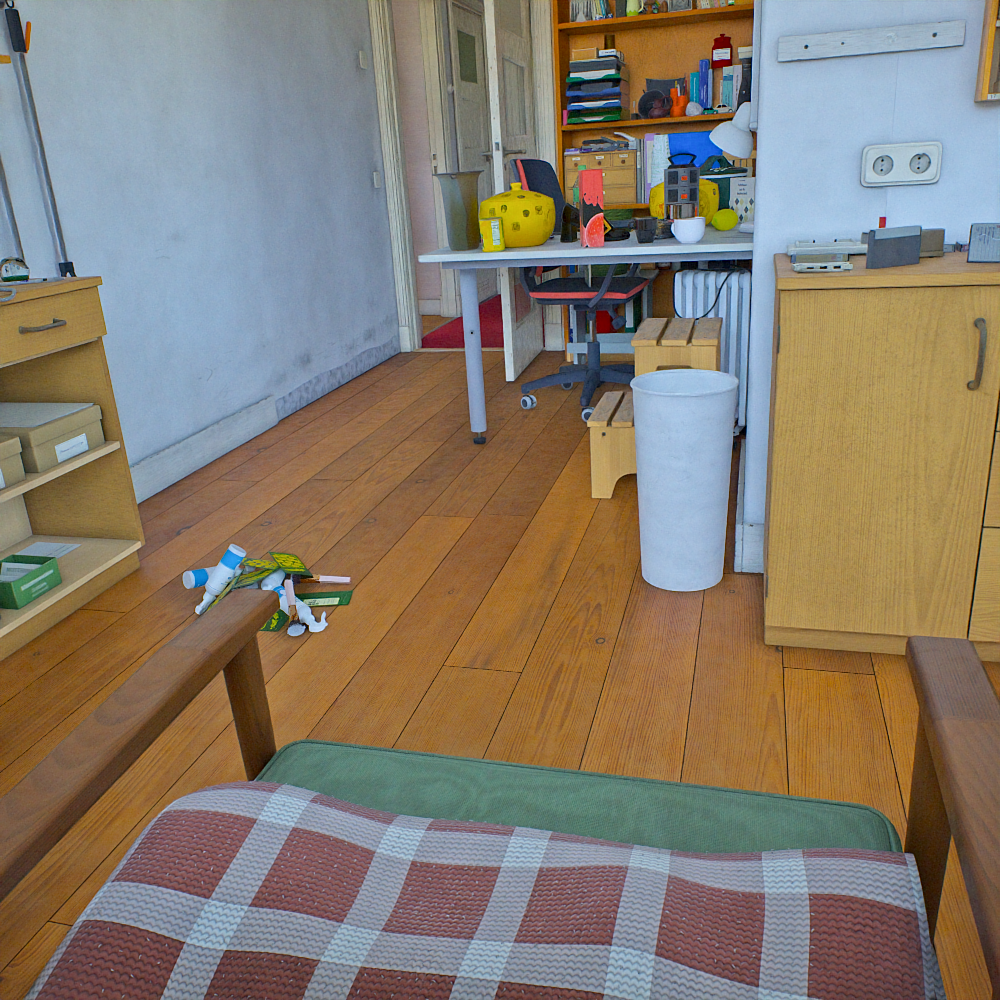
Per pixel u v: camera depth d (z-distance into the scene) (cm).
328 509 290.0
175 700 81.0
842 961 61.0
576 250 285.4
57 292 212.9
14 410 233.6
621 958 62.2
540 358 492.6
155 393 315.6
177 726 179.0
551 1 450.8
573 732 169.1
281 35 389.3
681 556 216.7
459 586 230.9
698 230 279.7
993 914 52.9
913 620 179.1
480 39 676.8
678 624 205.3
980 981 114.2
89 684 196.3
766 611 186.6
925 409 164.8
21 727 182.0
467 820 84.6
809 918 64.0
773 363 190.3
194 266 334.9
